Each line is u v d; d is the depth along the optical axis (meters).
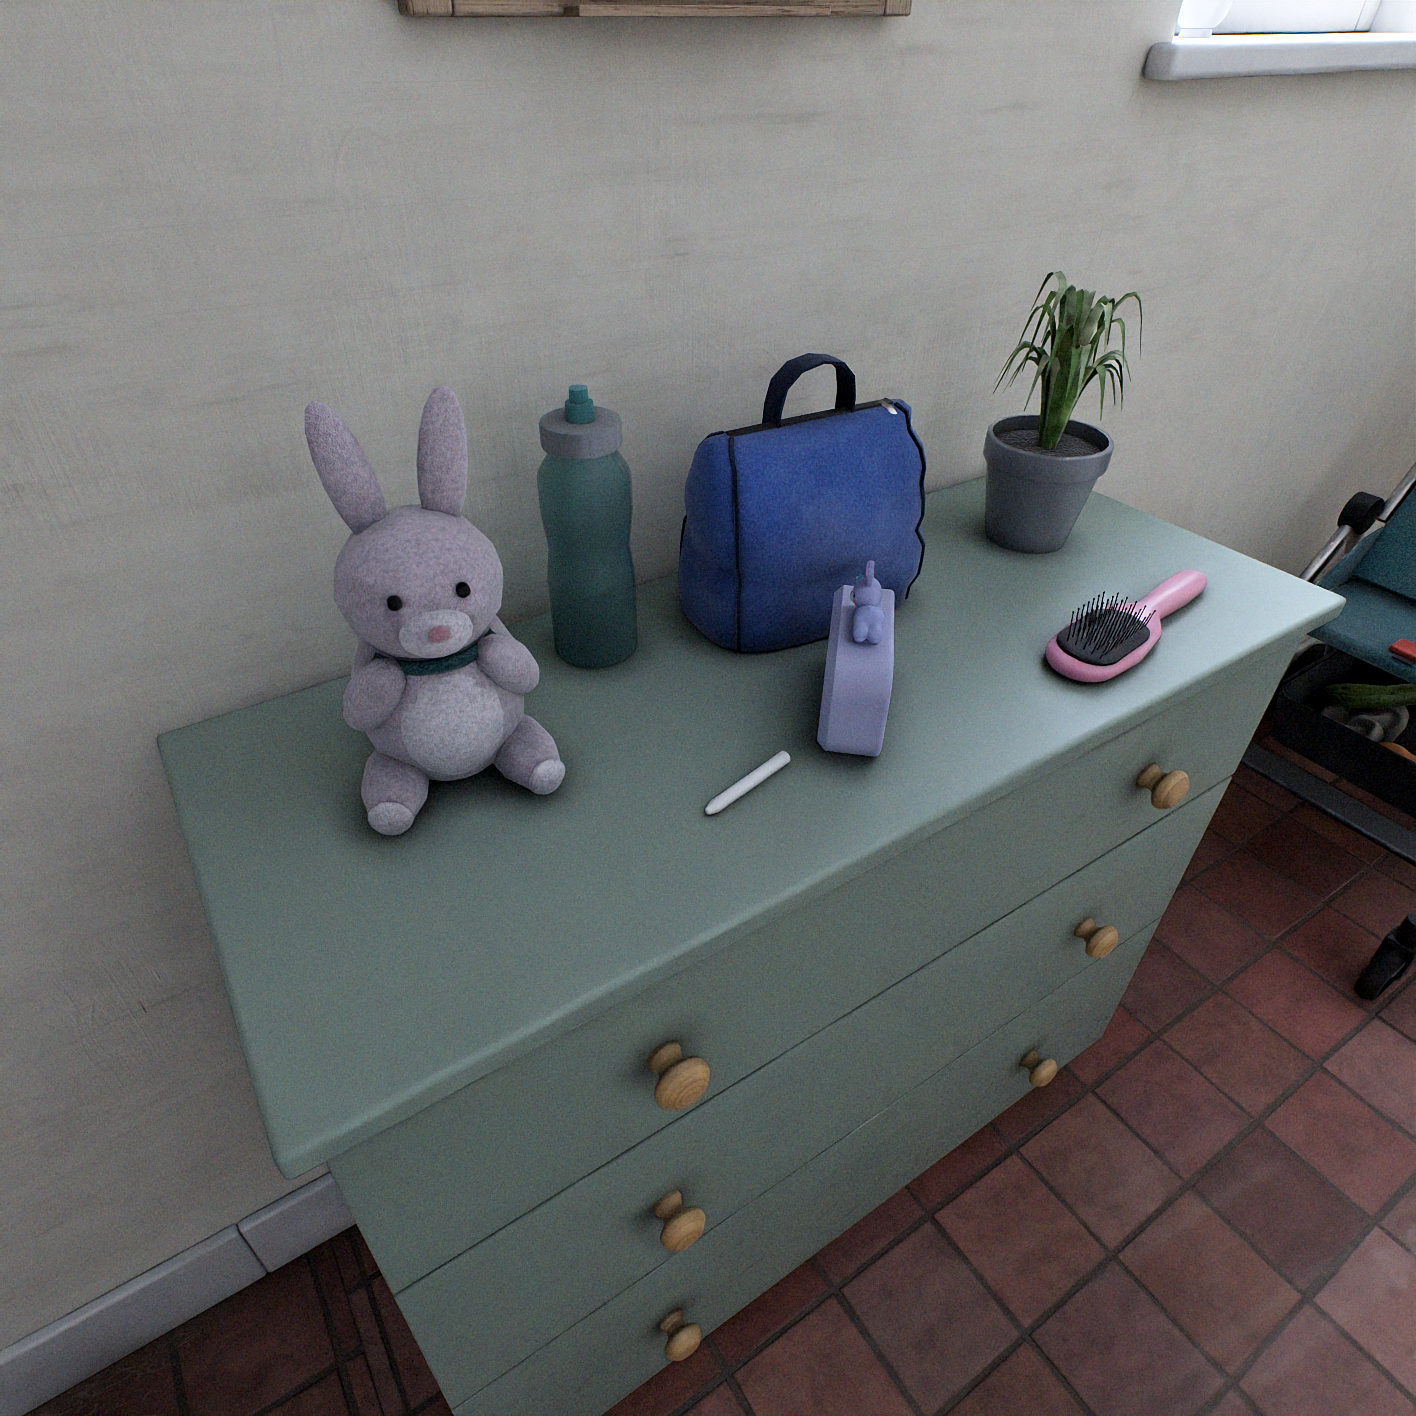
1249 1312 1.075
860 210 0.789
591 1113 0.587
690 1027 0.599
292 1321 1.065
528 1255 0.644
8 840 0.670
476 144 0.599
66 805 0.680
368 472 0.502
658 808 0.606
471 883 0.554
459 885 0.553
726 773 0.634
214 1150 0.960
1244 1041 1.358
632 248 0.694
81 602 0.613
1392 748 1.523
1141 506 1.316
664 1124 0.654
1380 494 1.801
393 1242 0.537
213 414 0.597
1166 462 1.290
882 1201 1.086
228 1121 0.949
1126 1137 1.242
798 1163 0.853
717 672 0.731
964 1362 1.035
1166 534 0.925
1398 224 1.297
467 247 0.629
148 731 0.685
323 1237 1.124
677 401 0.789
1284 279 1.210
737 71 0.668
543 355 0.700
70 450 0.564
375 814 0.562
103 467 0.579
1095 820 0.810
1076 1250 1.129
